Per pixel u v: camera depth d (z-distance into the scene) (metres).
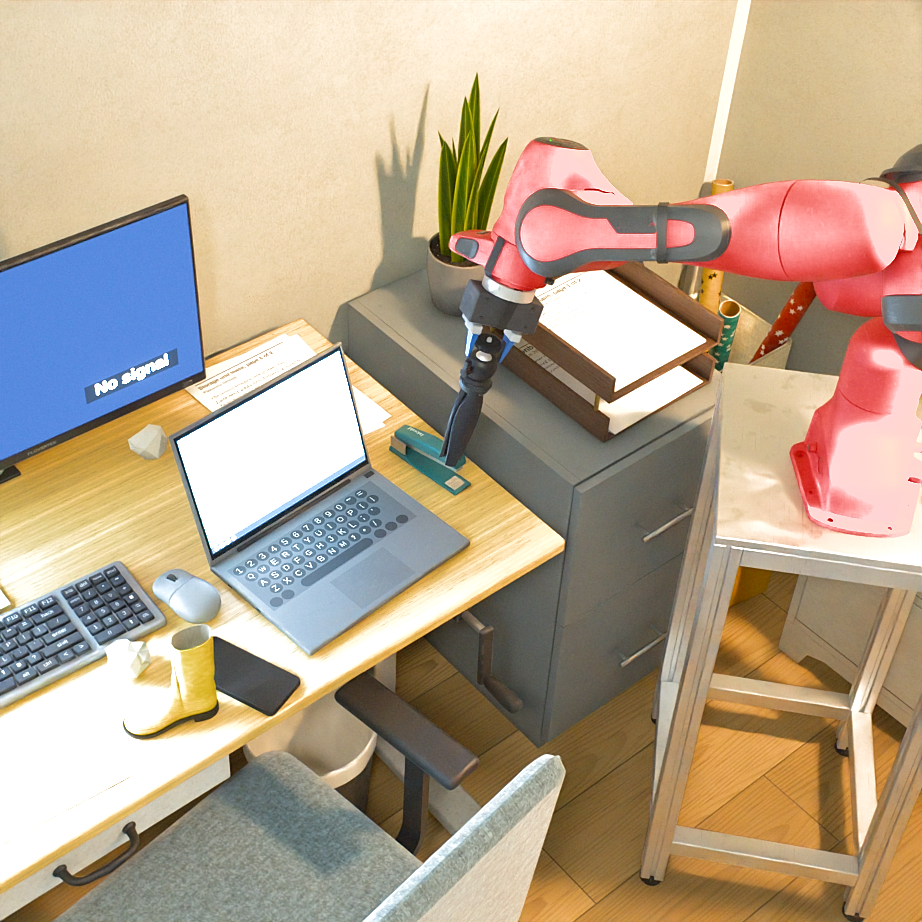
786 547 2.125
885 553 2.123
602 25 2.843
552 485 2.501
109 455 2.401
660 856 2.671
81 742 2.007
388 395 2.534
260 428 2.218
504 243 1.890
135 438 2.381
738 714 3.019
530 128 2.870
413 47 2.558
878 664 2.780
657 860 2.693
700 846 2.638
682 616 2.776
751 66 3.169
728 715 3.016
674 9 2.956
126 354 2.184
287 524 2.292
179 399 2.503
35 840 1.904
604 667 2.878
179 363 2.262
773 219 1.671
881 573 2.134
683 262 1.716
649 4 2.899
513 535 2.312
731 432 2.292
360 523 2.299
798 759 2.949
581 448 2.520
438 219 2.841
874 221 1.625
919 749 2.371
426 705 3.000
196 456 2.153
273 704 2.053
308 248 2.658
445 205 2.639
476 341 1.967
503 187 2.914
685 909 2.708
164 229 2.100
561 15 2.754
